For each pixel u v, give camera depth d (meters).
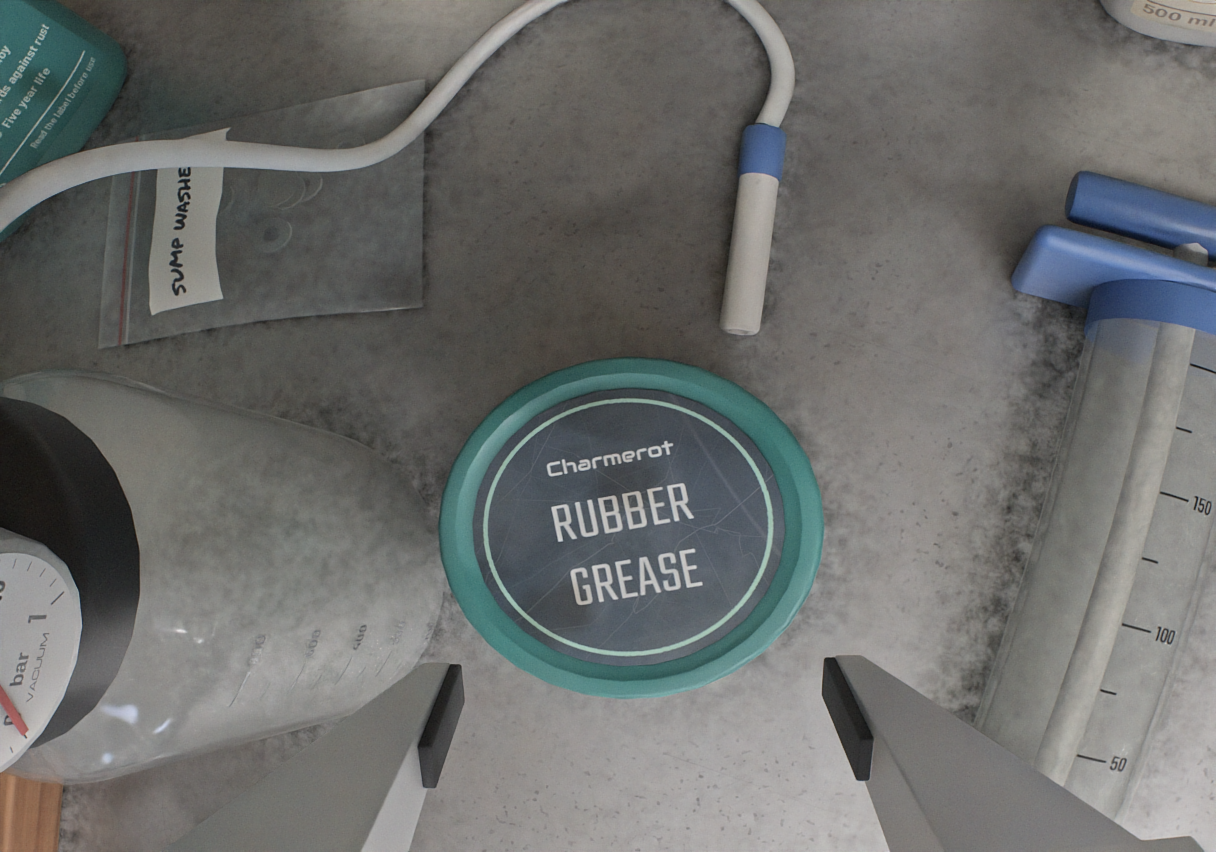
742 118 0.301
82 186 0.358
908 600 0.292
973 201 0.285
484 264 0.320
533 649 0.267
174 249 0.333
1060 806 0.119
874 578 0.294
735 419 0.255
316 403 0.334
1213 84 0.264
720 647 0.257
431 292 0.325
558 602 0.266
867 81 0.291
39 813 0.347
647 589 0.260
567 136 0.314
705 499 0.257
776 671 0.301
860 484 0.295
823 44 0.294
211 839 0.121
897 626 0.293
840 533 0.296
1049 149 0.278
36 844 0.347
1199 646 0.271
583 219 0.313
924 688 0.291
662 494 0.259
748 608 0.255
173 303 0.338
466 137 0.322
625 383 0.261
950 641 0.289
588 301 0.313
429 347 0.325
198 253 0.329
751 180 0.289
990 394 0.285
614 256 0.311
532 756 0.318
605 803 0.313
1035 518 0.283
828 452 0.297
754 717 0.303
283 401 0.337
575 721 0.315
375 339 0.329
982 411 0.286
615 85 0.310
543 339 0.316
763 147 0.287
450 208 0.323
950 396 0.288
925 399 0.290
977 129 0.284
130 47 0.355
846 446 0.296
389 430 0.328
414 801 0.149
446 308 0.323
